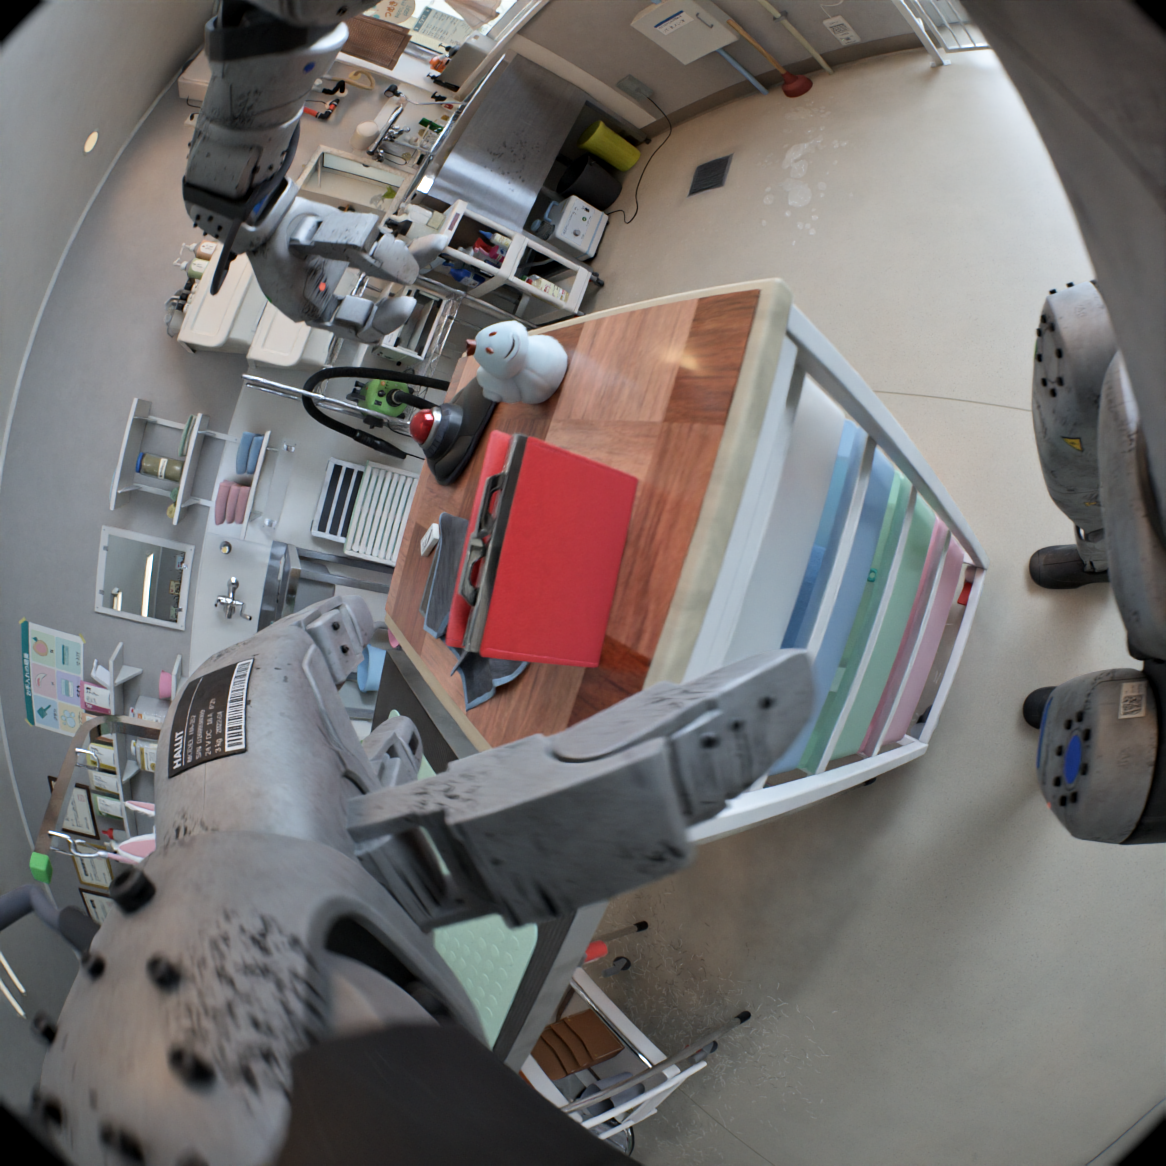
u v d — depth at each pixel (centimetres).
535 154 161.5
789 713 10.0
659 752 7.7
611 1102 80.2
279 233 23.7
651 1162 80.8
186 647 185.4
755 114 134.4
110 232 111.1
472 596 23.7
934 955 60.5
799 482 34.0
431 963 5.1
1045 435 24.9
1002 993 45.8
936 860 68.0
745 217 133.5
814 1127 57.3
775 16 85.7
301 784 6.7
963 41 59.0
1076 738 17.0
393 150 172.5
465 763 8.9
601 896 7.8
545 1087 65.6
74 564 143.7
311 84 13.6
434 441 47.6
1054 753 20.0
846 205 103.4
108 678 153.0
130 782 172.3
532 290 173.4
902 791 77.6
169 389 156.1
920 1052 51.6
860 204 99.8
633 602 27.1
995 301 72.3
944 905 63.3
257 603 203.0
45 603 135.4
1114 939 32.6
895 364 92.3
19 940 73.0
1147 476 10.4
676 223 160.8
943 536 54.3
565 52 135.3
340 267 29.5
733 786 9.2
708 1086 82.9
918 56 75.2
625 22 111.4
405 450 224.1
